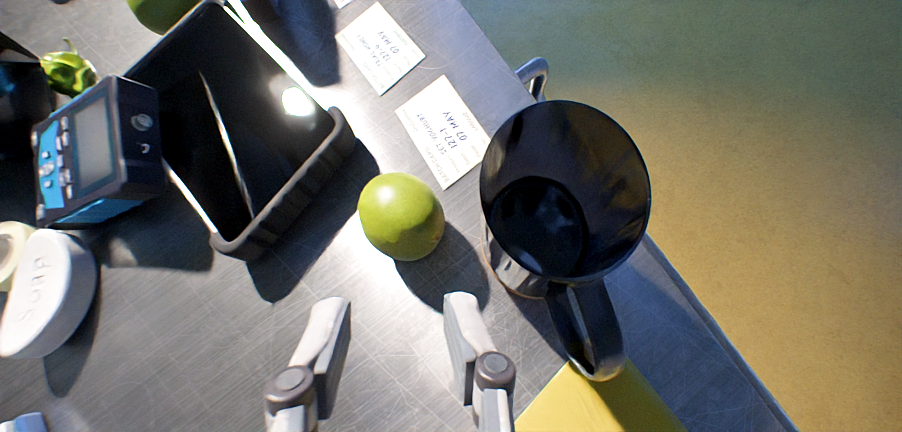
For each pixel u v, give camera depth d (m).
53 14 0.401
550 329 0.244
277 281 0.276
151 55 0.312
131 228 0.305
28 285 0.270
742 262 1.077
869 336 0.984
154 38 0.372
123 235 0.304
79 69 0.330
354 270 0.272
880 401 0.937
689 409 0.221
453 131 0.297
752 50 1.288
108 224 0.309
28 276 0.272
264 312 0.270
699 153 1.194
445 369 0.244
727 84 1.259
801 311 1.020
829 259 1.053
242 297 0.275
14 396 0.271
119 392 0.264
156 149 0.272
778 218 1.104
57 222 0.277
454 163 0.288
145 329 0.276
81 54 0.376
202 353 0.266
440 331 0.252
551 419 0.226
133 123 0.259
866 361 0.967
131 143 0.256
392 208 0.217
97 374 0.270
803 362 0.982
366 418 0.240
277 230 0.275
